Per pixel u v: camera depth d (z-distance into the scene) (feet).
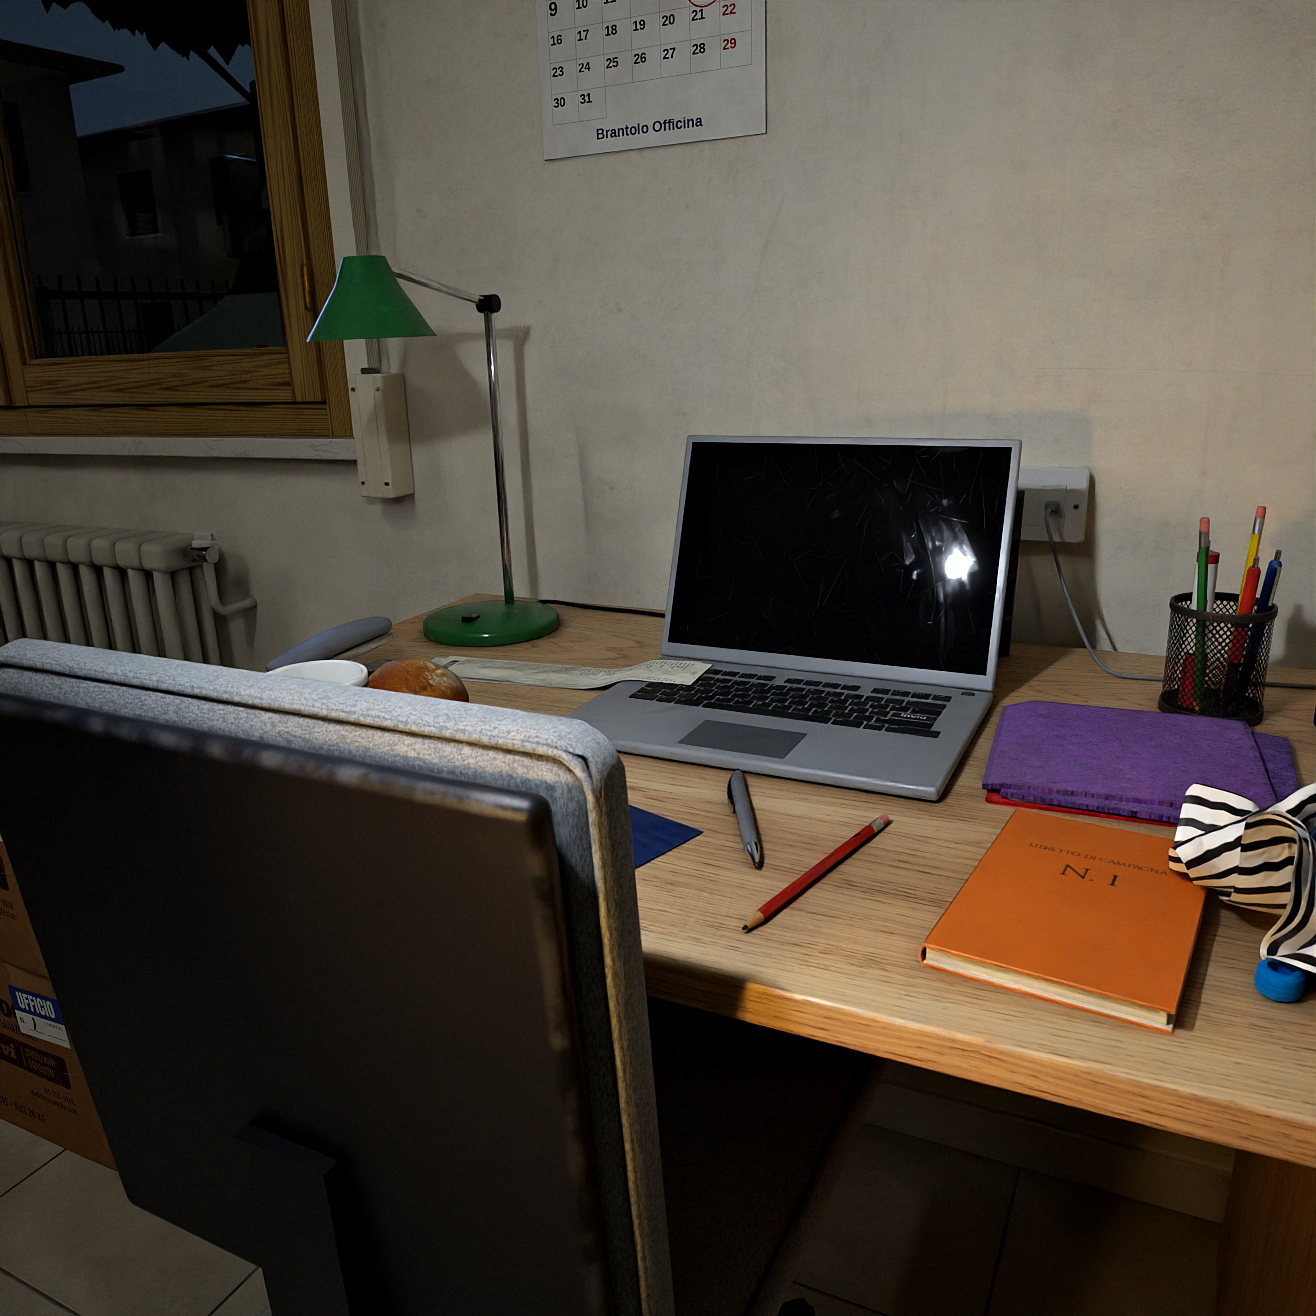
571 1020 1.547
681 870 2.213
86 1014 2.178
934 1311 3.863
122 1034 2.138
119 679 1.868
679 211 4.079
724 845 2.314
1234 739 2.680
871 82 3.646
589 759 1.466
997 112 3.498
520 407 4.639
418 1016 1.668
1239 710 2.967
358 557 5.297
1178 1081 1.538
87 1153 4.719
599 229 4.246
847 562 3.298
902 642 3.206
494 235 4.465
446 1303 1.950
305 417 5.215
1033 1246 4.123
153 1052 2.105
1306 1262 2.249
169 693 1.821
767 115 3.833
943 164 3.616
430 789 1.483
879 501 3.267
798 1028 1.796
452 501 4.942
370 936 1.649
